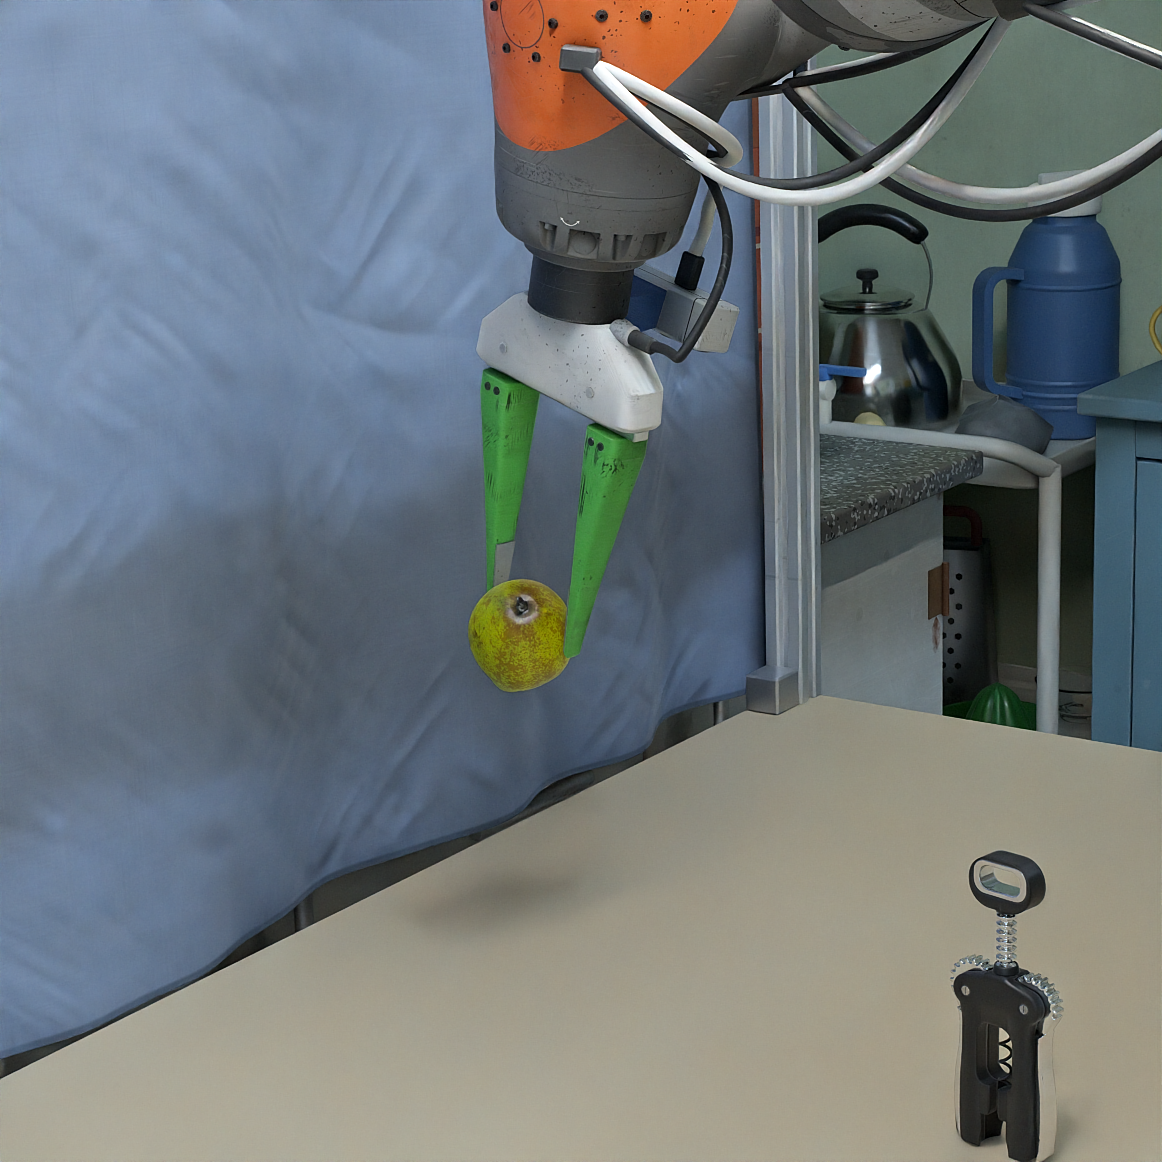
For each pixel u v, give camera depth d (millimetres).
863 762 1972
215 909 1652
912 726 2045
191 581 1599
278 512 1671
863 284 3035
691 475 2060
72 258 1509
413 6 1731
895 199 3196
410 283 1762
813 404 2061
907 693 2556
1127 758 1964
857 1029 1547
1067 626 3197
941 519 2570
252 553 1649
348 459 1741
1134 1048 1513
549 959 1653
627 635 1974
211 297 1591
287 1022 1578
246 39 1588
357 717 1781
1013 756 1975
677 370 2026
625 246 1450
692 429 2053
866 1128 1432
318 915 1901
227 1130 1451
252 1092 1493
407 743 1813
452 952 1667
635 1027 1558
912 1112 1448
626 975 1627
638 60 1392
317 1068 1519
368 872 1940
